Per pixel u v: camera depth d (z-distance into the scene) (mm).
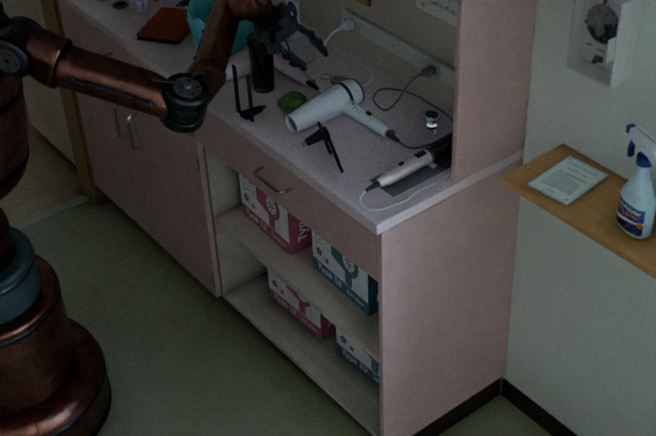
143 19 3215
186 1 3276
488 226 2690
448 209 2550
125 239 3764
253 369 3252
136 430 3077
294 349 3174
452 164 2495
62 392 2925
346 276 2865
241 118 2769
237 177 3182
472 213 2620
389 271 2517
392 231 2454
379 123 2670
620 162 2392
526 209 2720
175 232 3440
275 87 2885
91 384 2977
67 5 3357
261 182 2811
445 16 2640
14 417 2860
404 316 2641
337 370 3102
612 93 2329
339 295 2916
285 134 2705
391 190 2501
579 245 2614
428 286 2646
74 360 3013
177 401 3159
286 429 3063
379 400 3007
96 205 3924
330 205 2567
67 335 2947
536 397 3016
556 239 2673
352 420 3082
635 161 2355
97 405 3008
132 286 3567
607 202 2330
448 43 2674
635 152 2344
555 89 2464
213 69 2439
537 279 2798
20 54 2323
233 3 2579
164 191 3375
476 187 2580
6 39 2318
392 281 2543
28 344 2779
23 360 2791
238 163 2874
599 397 2790
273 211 3032
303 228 3030
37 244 3756
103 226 3825
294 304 3244
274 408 3127
